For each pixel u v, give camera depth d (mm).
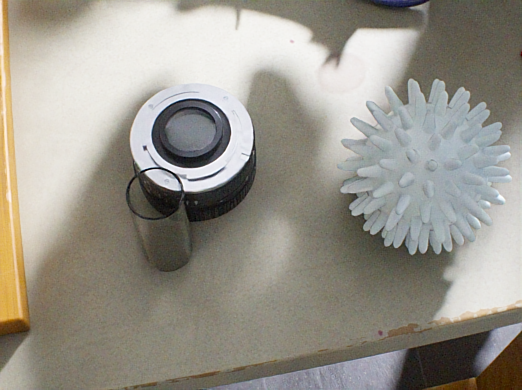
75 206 430
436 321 405
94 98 456
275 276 415
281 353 399
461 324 407
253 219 427
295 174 437
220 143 406
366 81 460
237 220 427
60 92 457
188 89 421
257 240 422
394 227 395
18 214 422
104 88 458
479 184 361
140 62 465
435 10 481
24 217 427
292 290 412
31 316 405
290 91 457
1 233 404
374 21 477
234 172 402
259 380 1239
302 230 425
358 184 382
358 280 414
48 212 428
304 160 440
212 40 471
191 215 419
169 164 401
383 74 462
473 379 1057
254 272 416
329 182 435
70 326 404
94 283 413
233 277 414
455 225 377
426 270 416
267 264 417
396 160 370
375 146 381
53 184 435
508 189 434
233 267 417
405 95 457
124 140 445
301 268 416
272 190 433
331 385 1236
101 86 459
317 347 400
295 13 479
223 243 422
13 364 395
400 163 370
